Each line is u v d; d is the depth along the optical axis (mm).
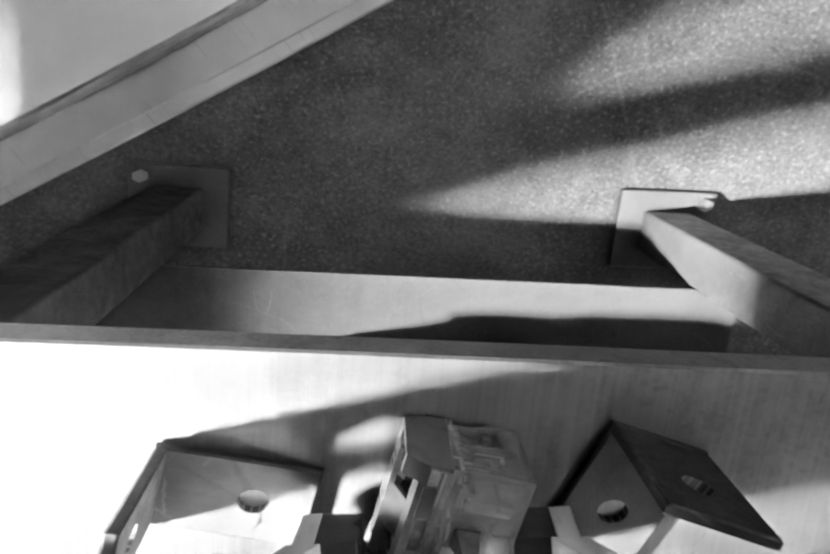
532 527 184
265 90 992
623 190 1041
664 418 200
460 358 192
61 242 690
